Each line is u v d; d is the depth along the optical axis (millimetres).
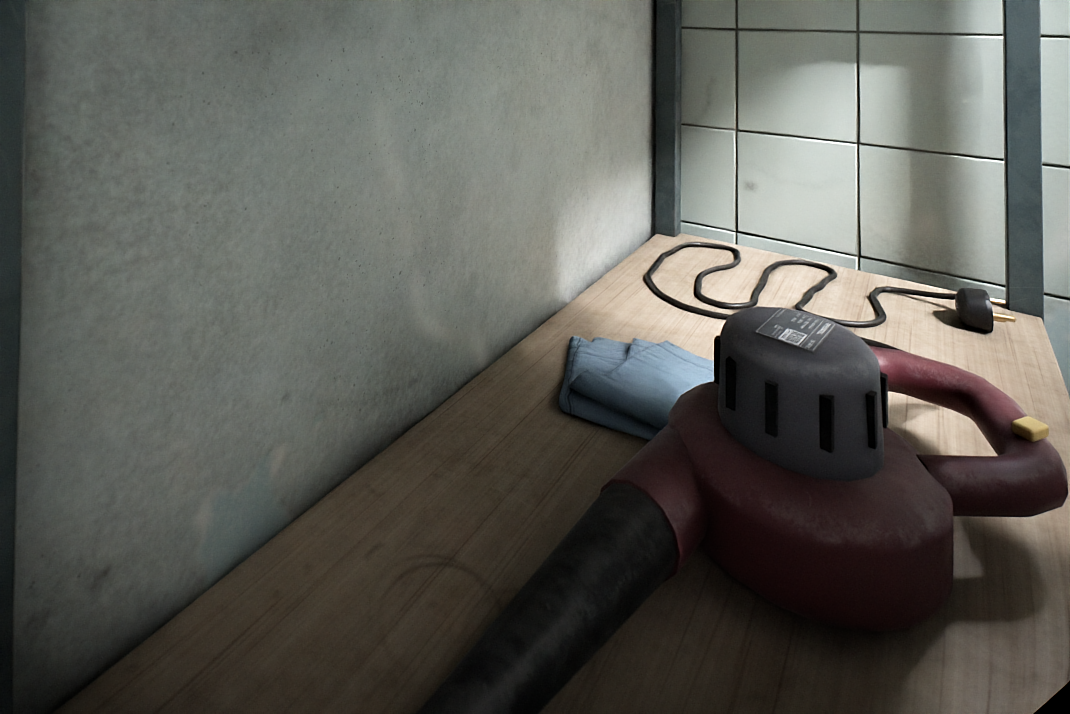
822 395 375
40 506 315
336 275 471
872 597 340
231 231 401
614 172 880
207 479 387
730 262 873
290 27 438
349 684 324
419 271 547
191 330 379
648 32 987
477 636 349
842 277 826
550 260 733
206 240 387
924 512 359
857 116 886
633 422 515
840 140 897
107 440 340
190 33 379
